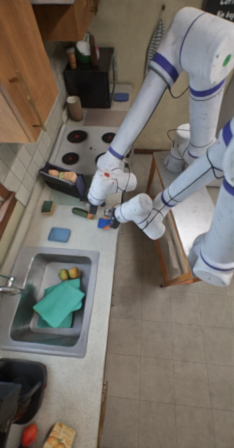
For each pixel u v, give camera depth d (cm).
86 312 82.7
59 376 72.2
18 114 50.6
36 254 96.7
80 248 97.8
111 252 96.4
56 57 128.6
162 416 130.6
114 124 148.2
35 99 58.4
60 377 72.1
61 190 112.5
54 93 70.5
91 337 78.3
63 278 100.3
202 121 73.3
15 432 65.0
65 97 149.5
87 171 124.0
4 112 50.3
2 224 84.3
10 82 45.9
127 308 164.7
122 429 127.9
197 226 107.9
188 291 170.5
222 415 130.2
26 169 101.4
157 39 144.3
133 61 161.9
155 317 160.8
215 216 48.8
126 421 129.8
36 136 59.7
